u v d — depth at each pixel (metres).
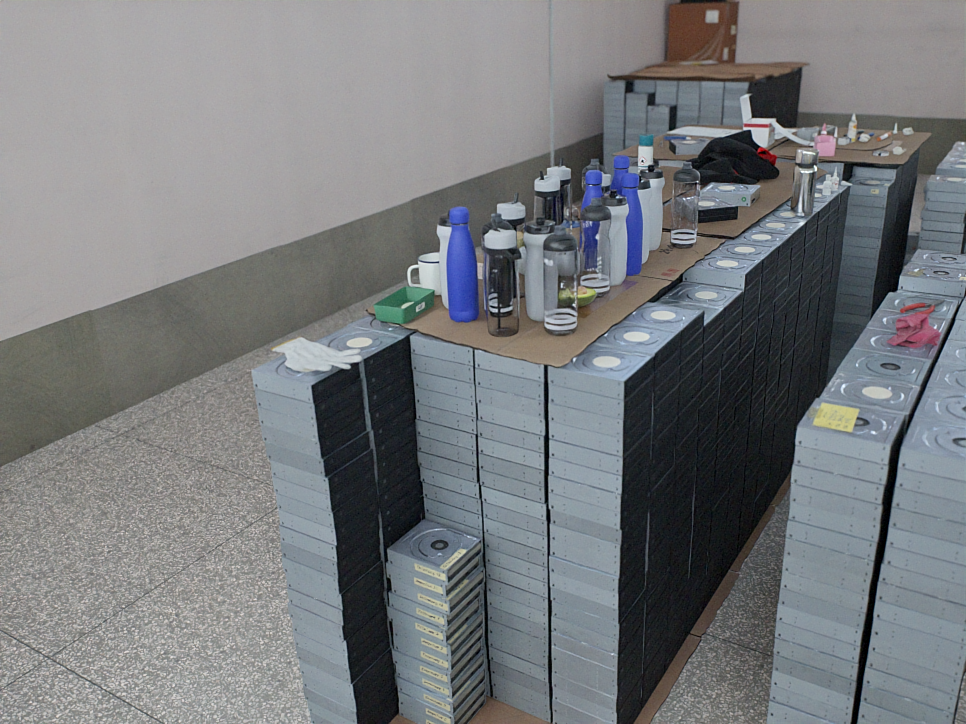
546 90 6.703
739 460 2.627
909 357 2.018
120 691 2.395
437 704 2.163
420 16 5.303
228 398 4.101
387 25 5.071
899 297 2.377
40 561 2.965
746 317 2.411
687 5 8.084
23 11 3.342
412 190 5.538
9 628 2.654
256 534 3.063
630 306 2.125
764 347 2.636
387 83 5.160
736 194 2.964
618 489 1.847
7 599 2.783
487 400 1.955
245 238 4.460
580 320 2.054
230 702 2.342
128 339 3.981
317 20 4.609
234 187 4.343
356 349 1.900
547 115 6.782
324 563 1.978
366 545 2.032
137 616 2.682
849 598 1.803
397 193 5.418
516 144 6.478
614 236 2.208
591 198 2.123
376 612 2.117
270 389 1.866
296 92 4.575
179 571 2.884
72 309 3.730
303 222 4.785
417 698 2.201
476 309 2.067
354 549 1.993
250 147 4.383
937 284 2.500
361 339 2.009
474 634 2.175
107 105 3.699
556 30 6.670
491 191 6.298
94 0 3.570
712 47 8.097
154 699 2.363
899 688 1.810
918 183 7.584
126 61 3.736
